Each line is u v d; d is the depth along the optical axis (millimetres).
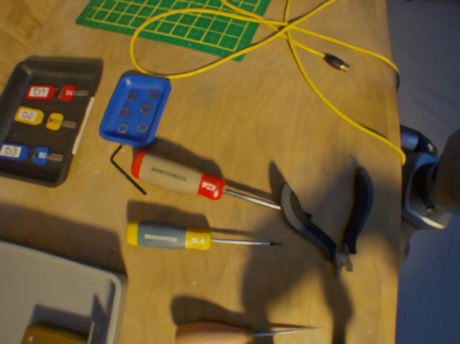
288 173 280
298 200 248
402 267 1052
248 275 252
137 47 331
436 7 1482
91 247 260
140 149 290
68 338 215
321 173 280
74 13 357
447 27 1435
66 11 359
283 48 326
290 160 284
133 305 244
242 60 321
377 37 334
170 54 326
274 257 257
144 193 273
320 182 277
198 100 306
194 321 228
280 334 235
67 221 268
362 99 305
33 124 299
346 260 245
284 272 252
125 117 298
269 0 350
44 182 258
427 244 1076
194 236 243
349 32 336
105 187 278
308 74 315
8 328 234
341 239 253
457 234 1085
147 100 304
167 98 294
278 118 298
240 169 282
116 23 343
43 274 249
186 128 296
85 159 288
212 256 258
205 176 255
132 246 261
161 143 292
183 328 215
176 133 295
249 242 251
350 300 242
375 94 307
